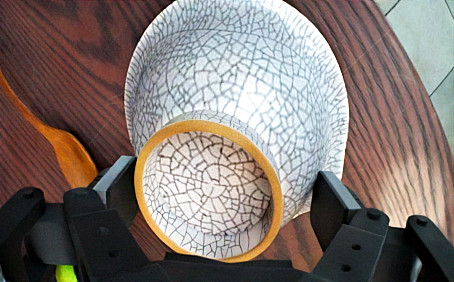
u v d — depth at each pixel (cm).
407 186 18.2
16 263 6.4
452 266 5.8
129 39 18.3
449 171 17.0
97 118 21.2
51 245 8.5
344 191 11.1
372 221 8.8
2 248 5.7
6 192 28.5
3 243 5.8
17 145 24.7
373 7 14.7
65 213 8.6
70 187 24.7
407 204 18.7
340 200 10.4
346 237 7.0
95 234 6.4
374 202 19.2
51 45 19.6
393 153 17.6
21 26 19.5
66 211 8.1
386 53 15.4
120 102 20.2
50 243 8.5
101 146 22.1
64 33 19.0
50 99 21.5
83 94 20.6
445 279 5.5
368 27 15.1
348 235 7.1
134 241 6.4
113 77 19.6
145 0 17.1
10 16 19.3
